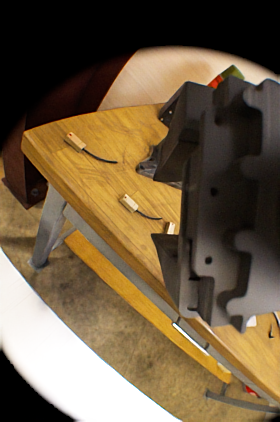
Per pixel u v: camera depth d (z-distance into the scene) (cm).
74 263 102.7
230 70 41.7
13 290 17.8
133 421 21.6
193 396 130.4
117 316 111.1
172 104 37.2
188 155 8.3
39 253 68.1
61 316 89.9
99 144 27.1
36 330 18.2
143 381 108.7
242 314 5.2
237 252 5.4
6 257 18.1
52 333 19.3
